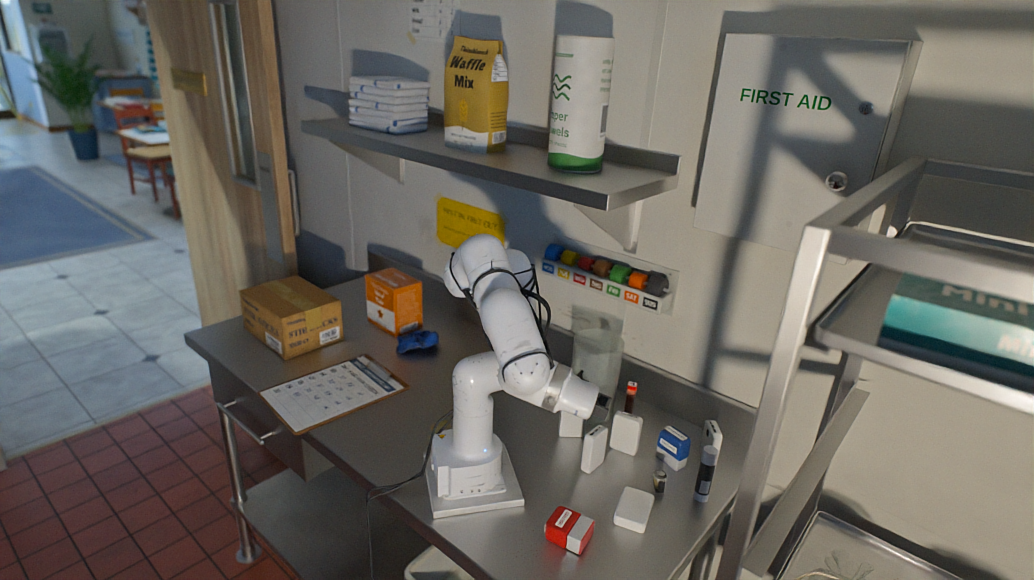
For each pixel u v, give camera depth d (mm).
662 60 1325
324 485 2136
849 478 1302
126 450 2630
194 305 3962
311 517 1996
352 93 1721
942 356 603
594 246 1578
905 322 614
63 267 4432
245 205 2274
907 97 1052
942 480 1181
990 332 572
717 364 1438
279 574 2083
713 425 1335
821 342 635
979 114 995
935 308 595
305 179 2445
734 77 1120
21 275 4265
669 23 1293
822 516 1293
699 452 1386
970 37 976
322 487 2126
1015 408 539
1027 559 1122
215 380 1740
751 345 1368
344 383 1575
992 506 1136
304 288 1818
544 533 1146
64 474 2477
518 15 1544
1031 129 957
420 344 1749
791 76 1056
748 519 738
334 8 2024
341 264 2438
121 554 2128
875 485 1269
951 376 564
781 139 1095
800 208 1105
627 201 1221
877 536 1296
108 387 3059
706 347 1445
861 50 978
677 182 1374
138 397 2993
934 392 1149
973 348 584
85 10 8930
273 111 1982
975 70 983
